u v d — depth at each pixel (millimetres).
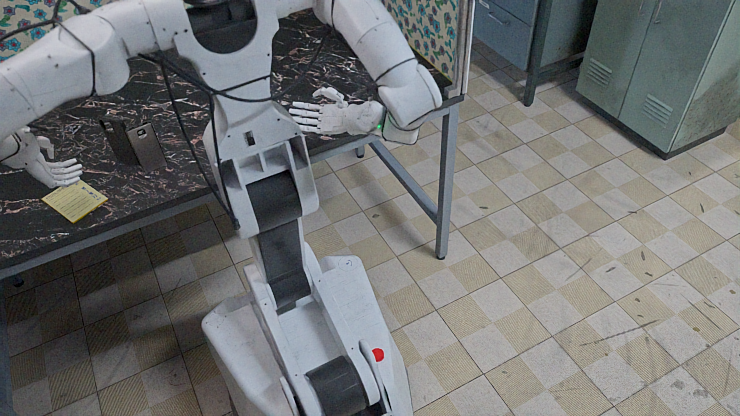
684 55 2328
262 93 1136
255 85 1120
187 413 1930
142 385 2011
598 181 2613
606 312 2127
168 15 979
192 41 1019
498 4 2881
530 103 3017
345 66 1896
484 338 2075
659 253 2307
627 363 1980
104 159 1617
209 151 1187
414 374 1990
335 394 1469
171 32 994
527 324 2107
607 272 2254
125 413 1941
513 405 1895
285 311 1840
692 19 2238
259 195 1256
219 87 1088
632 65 2583
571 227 2427
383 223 2496
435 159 2774
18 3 1746
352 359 1525
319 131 1493
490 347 2049
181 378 2022
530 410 1880
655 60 2463
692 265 2258
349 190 2652
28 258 1400
